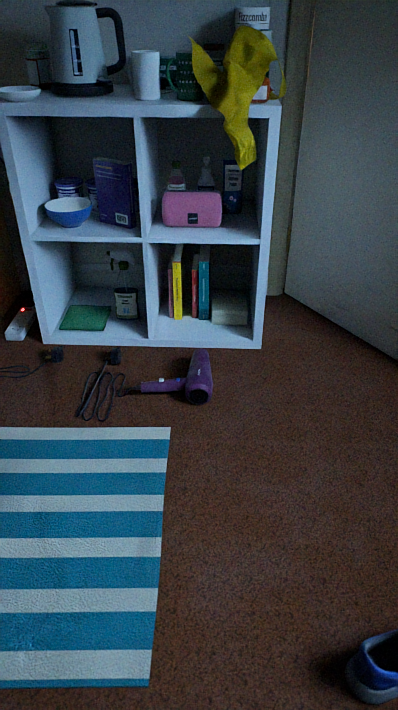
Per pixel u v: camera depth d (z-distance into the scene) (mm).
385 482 1284
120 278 2084
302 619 1001
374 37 1416
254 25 1363
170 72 1546
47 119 1711
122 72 1672
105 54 1645
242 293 2049
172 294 1834
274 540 1146
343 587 1055
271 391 1582
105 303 1983
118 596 1033
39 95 1476
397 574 1079
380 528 1172
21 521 1182
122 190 1561
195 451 1372
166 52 1634
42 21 1602
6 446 1381
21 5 1581
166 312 1925
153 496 1240
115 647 953
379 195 1560
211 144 1786
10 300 2020
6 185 1866
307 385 1607
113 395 1560
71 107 1359
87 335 1793
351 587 1055
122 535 1150
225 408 1517
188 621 998
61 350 1697
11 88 1438
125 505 1218
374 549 1128
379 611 1014
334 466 1328
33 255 1610
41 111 1368
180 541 1144
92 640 963
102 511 1204
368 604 1026
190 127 1758
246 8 1432
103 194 1609
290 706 879
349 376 1645
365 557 1112
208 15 1574
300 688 902
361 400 1546
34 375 1652
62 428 1438
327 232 1791
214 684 907
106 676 912
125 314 1856
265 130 1461
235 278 2061
